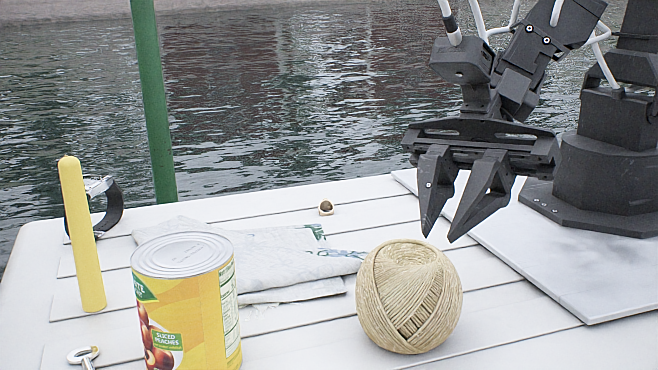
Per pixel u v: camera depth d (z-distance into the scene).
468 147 0.554
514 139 0.540
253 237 0.686
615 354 0.483
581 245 0.641
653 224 0.668
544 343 0.499
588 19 0.588
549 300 0.556
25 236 0.715
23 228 0.742
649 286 0.559
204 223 0.732
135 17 1.795
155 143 1.935
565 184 0.730
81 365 0.476
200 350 0.429
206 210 0.773
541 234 0.668
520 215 0.719
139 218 0.752
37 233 0.722
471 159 0.573
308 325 0.529
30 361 0.487
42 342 0.511
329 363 0.474
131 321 0.540
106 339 0.509
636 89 0.695
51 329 0.530
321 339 0.509
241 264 0.618
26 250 0.679
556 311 0.539
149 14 1.798
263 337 0.513
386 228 0.719
